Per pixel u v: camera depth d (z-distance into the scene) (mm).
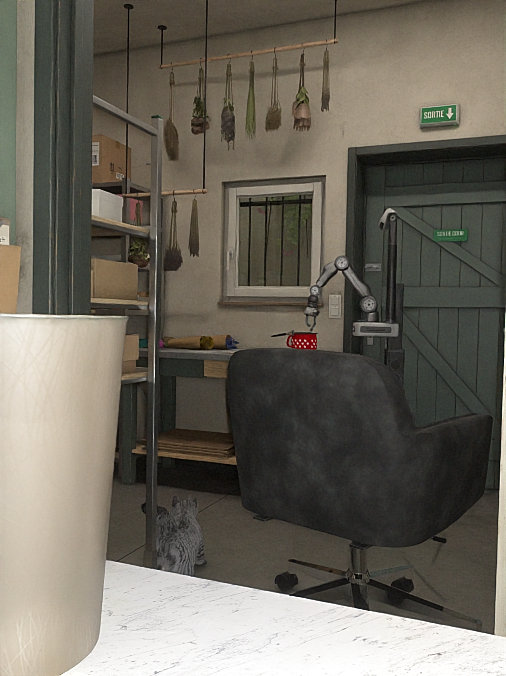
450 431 1795
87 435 494
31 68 1430
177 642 576
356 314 4106
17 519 466
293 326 4171
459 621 1990
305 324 4140
